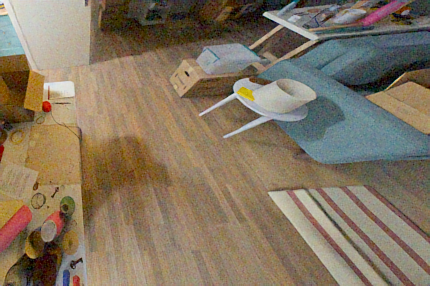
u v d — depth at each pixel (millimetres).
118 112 1742
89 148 1512
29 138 886
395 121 870
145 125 1608
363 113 936
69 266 550
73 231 588
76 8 1591
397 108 914
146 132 1558
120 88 1967
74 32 1831
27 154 827
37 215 654
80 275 534
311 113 1137
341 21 1235
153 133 1545
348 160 1007
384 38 1061
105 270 994
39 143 860
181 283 930
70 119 941
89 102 1874
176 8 3028
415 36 1044
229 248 1001
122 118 1688
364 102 959
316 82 1109
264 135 1426
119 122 1661
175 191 1223
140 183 1281
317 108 1106
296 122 1221
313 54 1186
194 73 1543
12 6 1573
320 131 1103
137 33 2752
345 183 1150
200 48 2313
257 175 1236
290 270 920
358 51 1009
